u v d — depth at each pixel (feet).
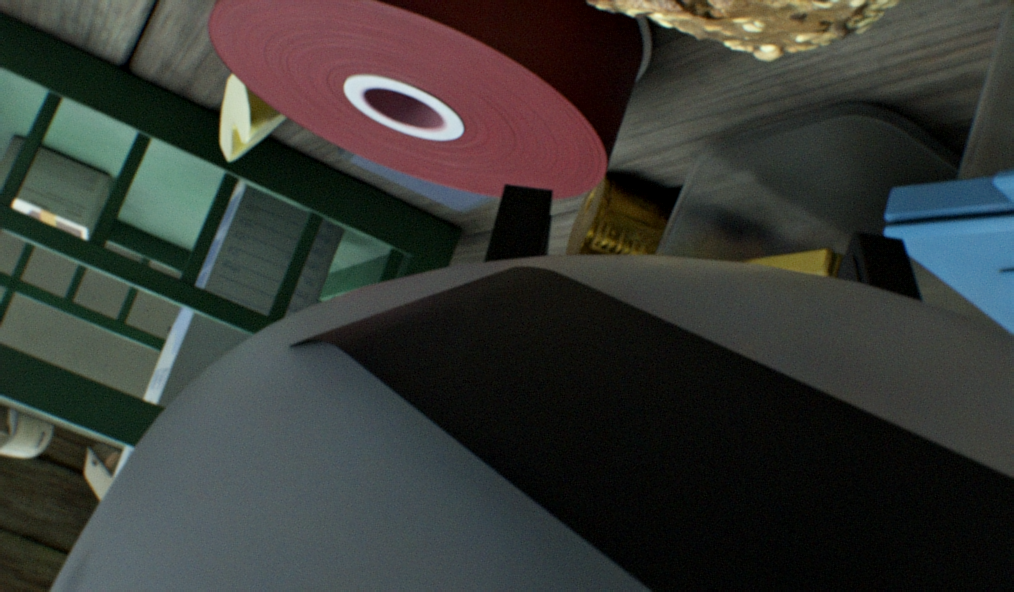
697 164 1.204
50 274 3.299
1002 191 0.547
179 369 1.718
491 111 0.920
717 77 0.987
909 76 0.859
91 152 2.124
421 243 1.782
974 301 0.712
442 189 1.502
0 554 6.221
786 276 0.170
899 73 0.860
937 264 0.672
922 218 0.643
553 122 0.897
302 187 1.697
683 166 1.224
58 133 2.060
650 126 1.149
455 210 1.726
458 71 0.860
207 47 1.372
